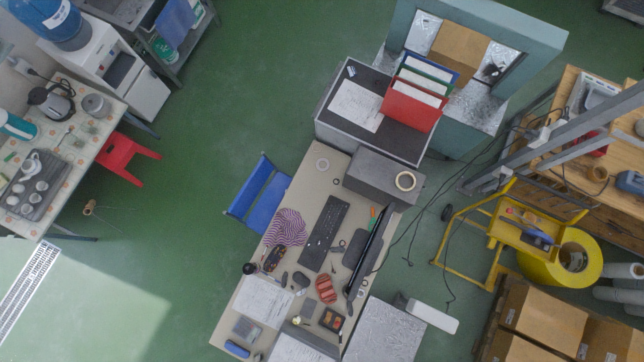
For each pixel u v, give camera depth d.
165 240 2.939
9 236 2.936
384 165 1.962
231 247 2.932
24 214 2.310
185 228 2.963
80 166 2.417
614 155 2.258
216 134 3.147
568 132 1.732
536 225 2.062
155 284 2.862
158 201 3.011
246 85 3.254
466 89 2.415
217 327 2.105
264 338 2.094
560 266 2.551
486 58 2.468
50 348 2.750
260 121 3.178
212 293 2.850
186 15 2.684
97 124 2.484
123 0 2.727
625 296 2.547
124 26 2.409
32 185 2.352
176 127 3.158
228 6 3.435
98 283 2.860
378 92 2.145
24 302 2.823
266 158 2.335
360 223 2.248
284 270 2.181
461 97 2.402
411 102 1.842
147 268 2.889
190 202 3.011
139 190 3.030
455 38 2.219
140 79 2.751
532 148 2.021
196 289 2.856
